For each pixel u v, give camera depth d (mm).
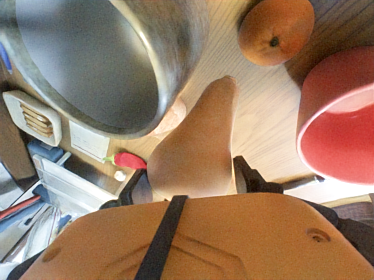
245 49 164
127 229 63
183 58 115
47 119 427
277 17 137
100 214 75
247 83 226
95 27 183
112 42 208
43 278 51
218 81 153
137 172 139
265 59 160
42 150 511
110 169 547
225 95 144
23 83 383
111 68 202
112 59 206
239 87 234
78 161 586
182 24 112
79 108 161
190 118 141
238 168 120
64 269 53
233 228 56
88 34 178
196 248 51
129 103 187
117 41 214
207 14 164
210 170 117
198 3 143
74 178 529
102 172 585
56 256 58
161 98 105
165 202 75
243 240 51
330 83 134
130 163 423
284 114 239
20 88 400
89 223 71
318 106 127
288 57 157
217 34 199
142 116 164
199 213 65
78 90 167
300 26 137
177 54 106
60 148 539
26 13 117
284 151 282
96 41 188
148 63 235
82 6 158
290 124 247
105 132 154
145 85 212
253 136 282
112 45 208
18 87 400
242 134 286
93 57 186
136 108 180
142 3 85
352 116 199
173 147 124
